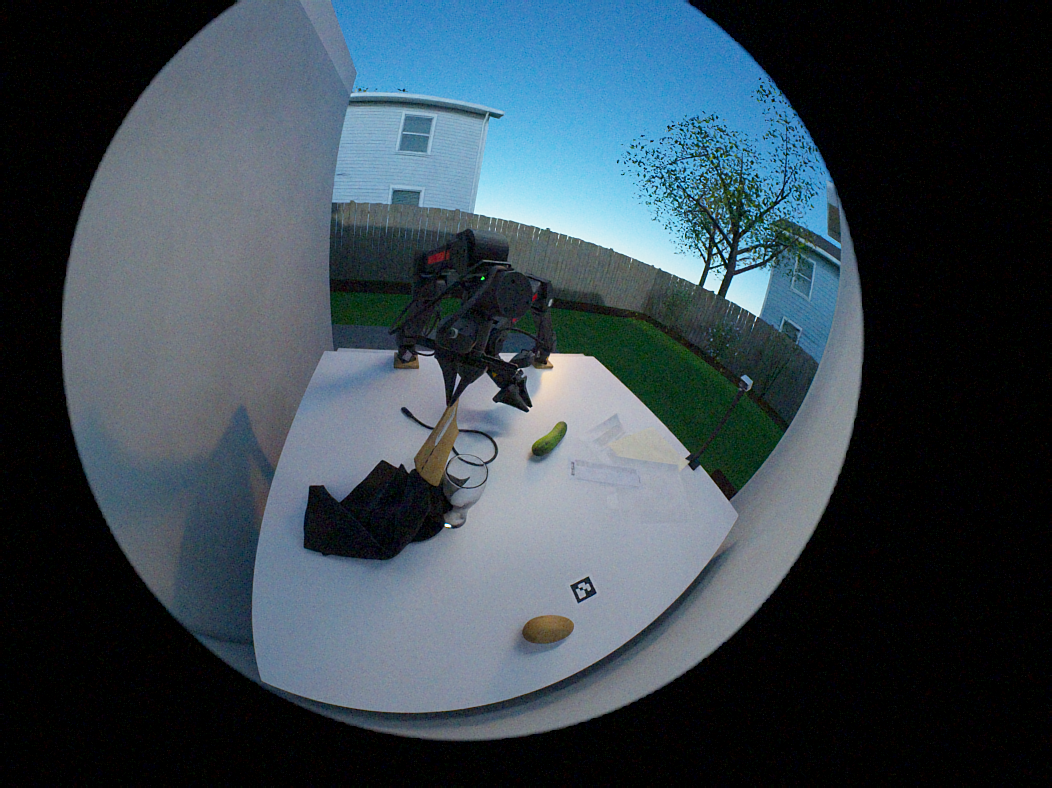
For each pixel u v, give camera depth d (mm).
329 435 526
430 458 433
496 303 302
